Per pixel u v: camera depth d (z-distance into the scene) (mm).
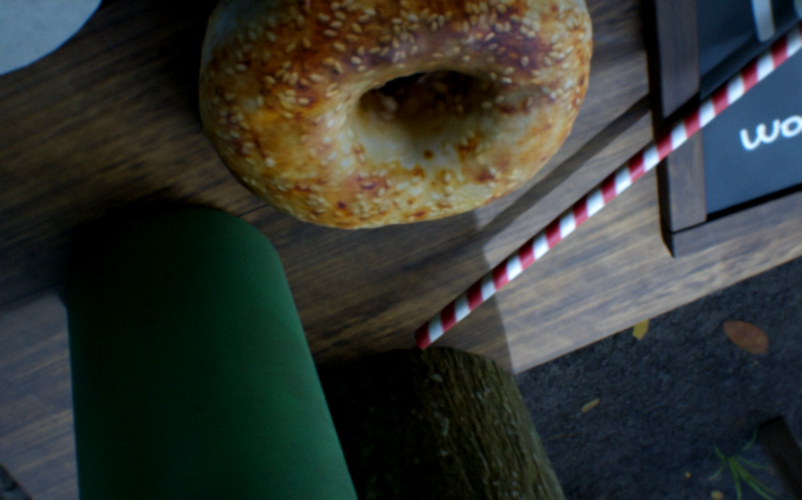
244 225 364
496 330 426
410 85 334
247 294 338
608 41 360
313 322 403
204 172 356
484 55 312
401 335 417
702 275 433
